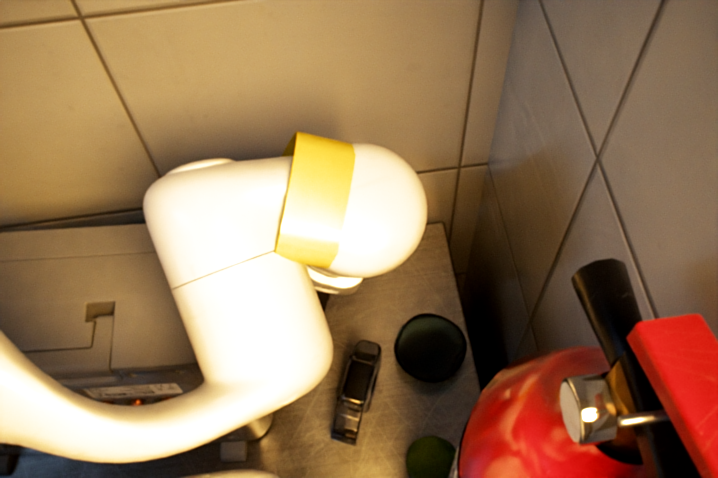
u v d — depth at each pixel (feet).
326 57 1.908
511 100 2.028
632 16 1.200
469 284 3.108
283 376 1.196
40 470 2.301
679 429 0.650
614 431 0.781
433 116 2.183
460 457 1.156
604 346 0.842
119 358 1.689
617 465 0.848
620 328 0.830
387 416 2.352
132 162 2.177
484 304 2.828
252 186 1.214
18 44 1.733
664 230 1.186
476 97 2.134
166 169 2.229
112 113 1.982
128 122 2.022
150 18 1.719
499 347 2.648
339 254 1.233
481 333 2.977
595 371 0.938
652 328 0.714
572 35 1.487
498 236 2.421
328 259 1.238
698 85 1.020
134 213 2.412
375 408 2.366
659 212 1.195
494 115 2.220
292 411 2.371
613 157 1.358
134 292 1.747
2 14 1.652
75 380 1.762
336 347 2.479
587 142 1.482
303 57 1.897
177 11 1.712
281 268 1.231
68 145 2.072
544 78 1.708
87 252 1.807
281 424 2.350
